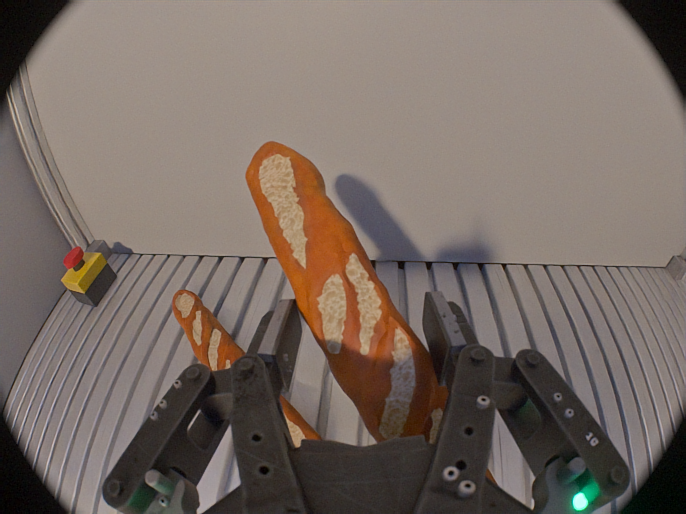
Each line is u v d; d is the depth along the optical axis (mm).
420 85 189
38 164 214
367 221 293
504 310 260
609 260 279
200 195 288
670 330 175
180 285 317
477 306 268
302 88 201
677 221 196
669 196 179
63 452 124
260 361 81
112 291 313
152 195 291
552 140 195
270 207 121
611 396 155
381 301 106
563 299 259
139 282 325
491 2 124
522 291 276
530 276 298
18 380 167
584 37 114
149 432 52
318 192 121
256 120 224
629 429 121
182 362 234
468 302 275
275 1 145
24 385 165
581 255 283
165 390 209
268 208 121
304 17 156
